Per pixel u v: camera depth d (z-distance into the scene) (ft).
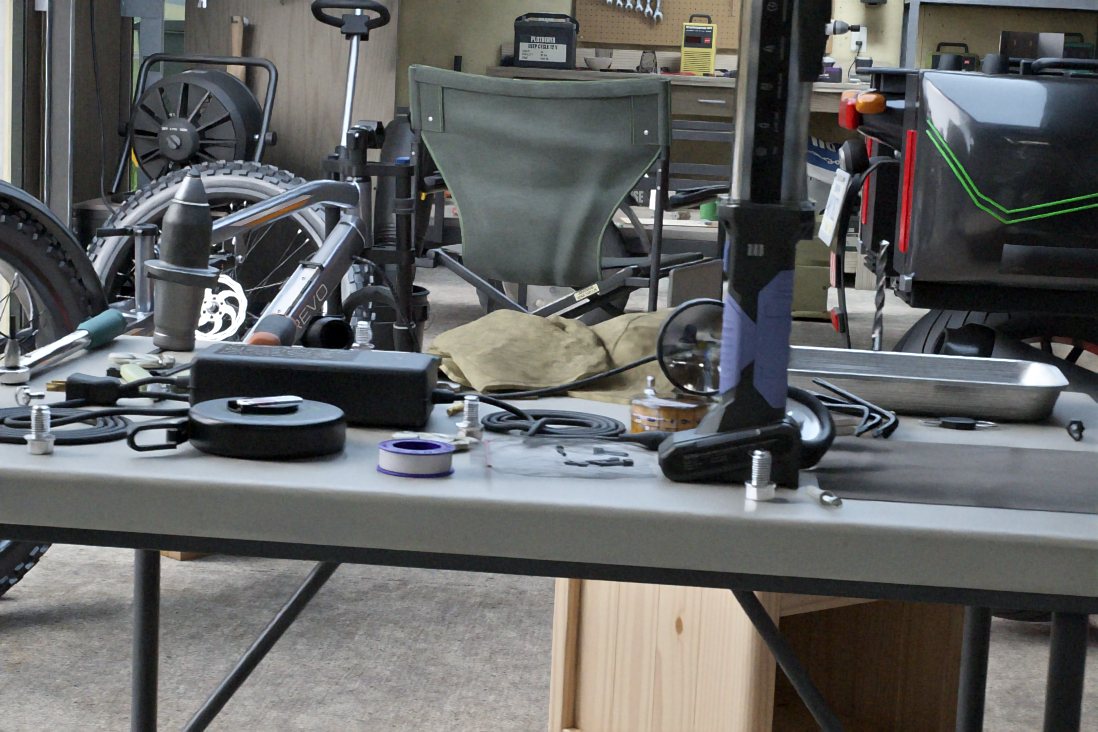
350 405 4.972
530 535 4.293
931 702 9.454
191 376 4.988
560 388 5.410
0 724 10.086
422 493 4.315
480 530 4.300
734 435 4.520
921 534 4.227
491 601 12.744
